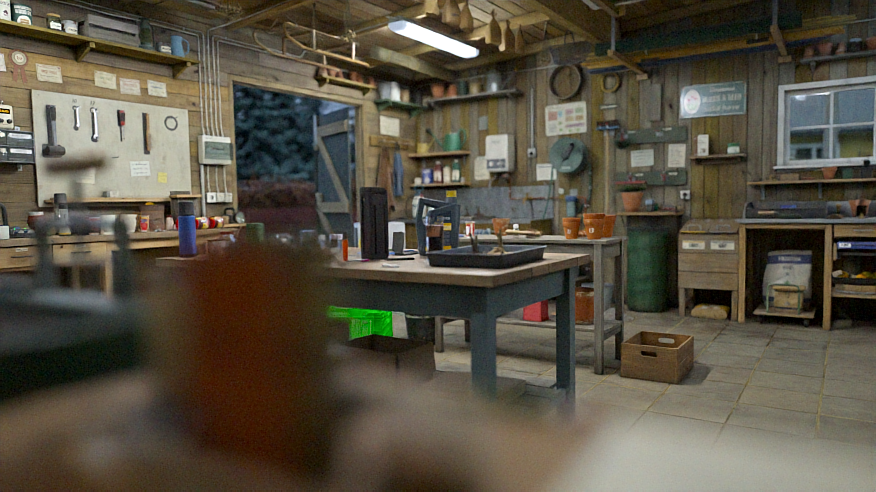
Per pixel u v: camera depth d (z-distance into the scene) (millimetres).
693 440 309
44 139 4020
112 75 4404
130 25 4295
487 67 6951
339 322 286
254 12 4983
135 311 575
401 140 7219
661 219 6036
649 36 5193
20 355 462
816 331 4820
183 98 4878
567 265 2515
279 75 5691
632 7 5680
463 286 2127
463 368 3013
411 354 2684
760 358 4043
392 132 7101
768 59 5451
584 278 6294
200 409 309
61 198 3929
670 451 296
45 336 468
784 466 277
